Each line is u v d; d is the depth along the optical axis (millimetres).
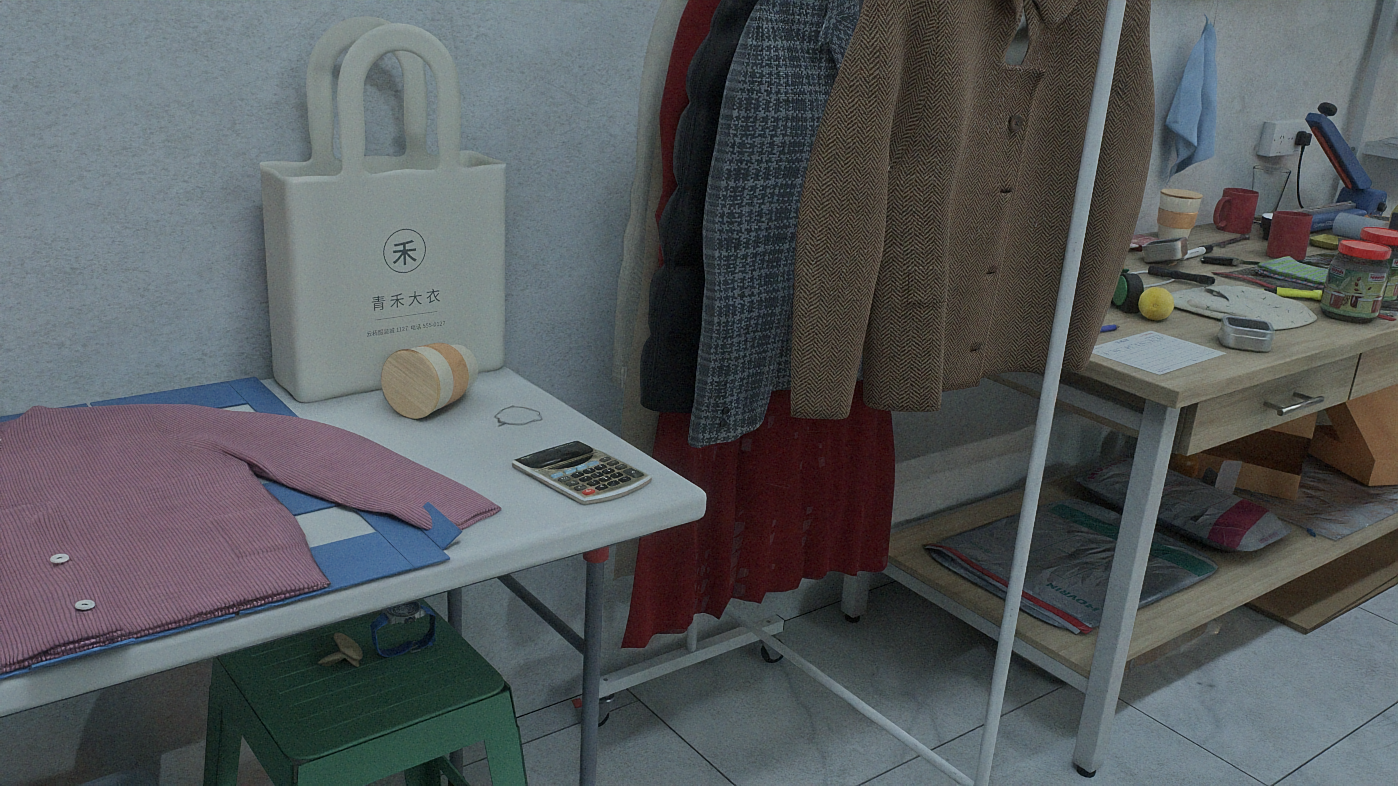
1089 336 1701
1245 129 3057
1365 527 2724
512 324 1941
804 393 1443
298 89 1623
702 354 1622
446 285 1678
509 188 1860
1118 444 3172
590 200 1955
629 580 2274
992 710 1680
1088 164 1414
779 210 1607
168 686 1784
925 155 1403
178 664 1099
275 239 1578
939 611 2660
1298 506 2808
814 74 1574
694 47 1619
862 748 2190
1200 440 1971
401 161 1692
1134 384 1896
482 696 1497
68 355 1556
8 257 1479
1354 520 2756
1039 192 1589
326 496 1339
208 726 1600
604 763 2107
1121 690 2414
